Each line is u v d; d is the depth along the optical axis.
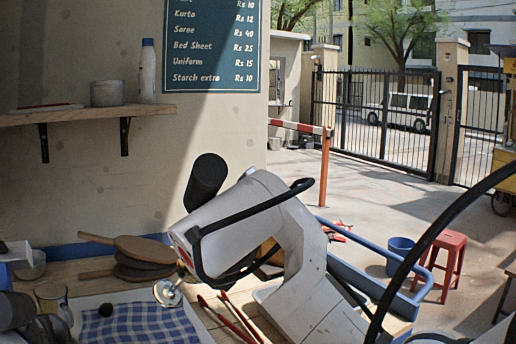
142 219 1.138
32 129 0.906
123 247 0.912
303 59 8.437
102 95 0.866
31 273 0.824
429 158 5.334
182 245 0.310
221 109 1.200
